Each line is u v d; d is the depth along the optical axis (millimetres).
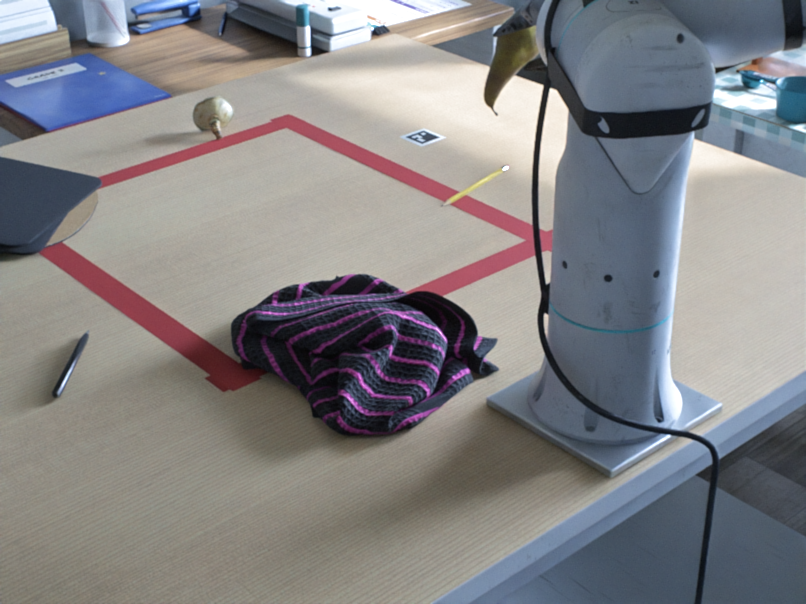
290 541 1219
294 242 1745
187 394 1434
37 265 1698
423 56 2375
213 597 1155
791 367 1465
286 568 1187
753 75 2299
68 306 1604
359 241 1745
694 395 1401
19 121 2273
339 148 2015
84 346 1512
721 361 1478
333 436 1362
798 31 1236
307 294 1562
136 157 1996
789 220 1782
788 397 1456
